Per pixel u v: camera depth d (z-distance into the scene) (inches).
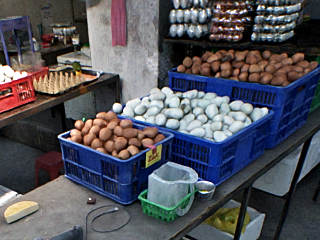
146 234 45.01
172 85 68.27
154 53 85.21
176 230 45.11
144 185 51.63
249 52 63.69
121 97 99.77
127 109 58.51
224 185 52.70
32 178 124.51
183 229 45.43
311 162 84.22
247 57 60.58
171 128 52.96
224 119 52.64
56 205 52.47
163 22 81.62
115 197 51.14
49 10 158.06
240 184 52.53
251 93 57.95
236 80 58.59
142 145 49.83
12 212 49.89
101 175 50.77
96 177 52.74
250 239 83.61
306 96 61.36
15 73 74.73
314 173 110.18
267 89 55.35
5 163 136.44
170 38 80.45
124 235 45.25
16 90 74.95
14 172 129.55
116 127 51.19
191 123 51.32
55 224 48.59
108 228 46.75
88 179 54.55
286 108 58.15
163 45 84.96
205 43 74.06
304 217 93.07
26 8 149.80
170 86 68.51
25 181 123.19
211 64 62.14
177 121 52.17
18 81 74.41
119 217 48.54
